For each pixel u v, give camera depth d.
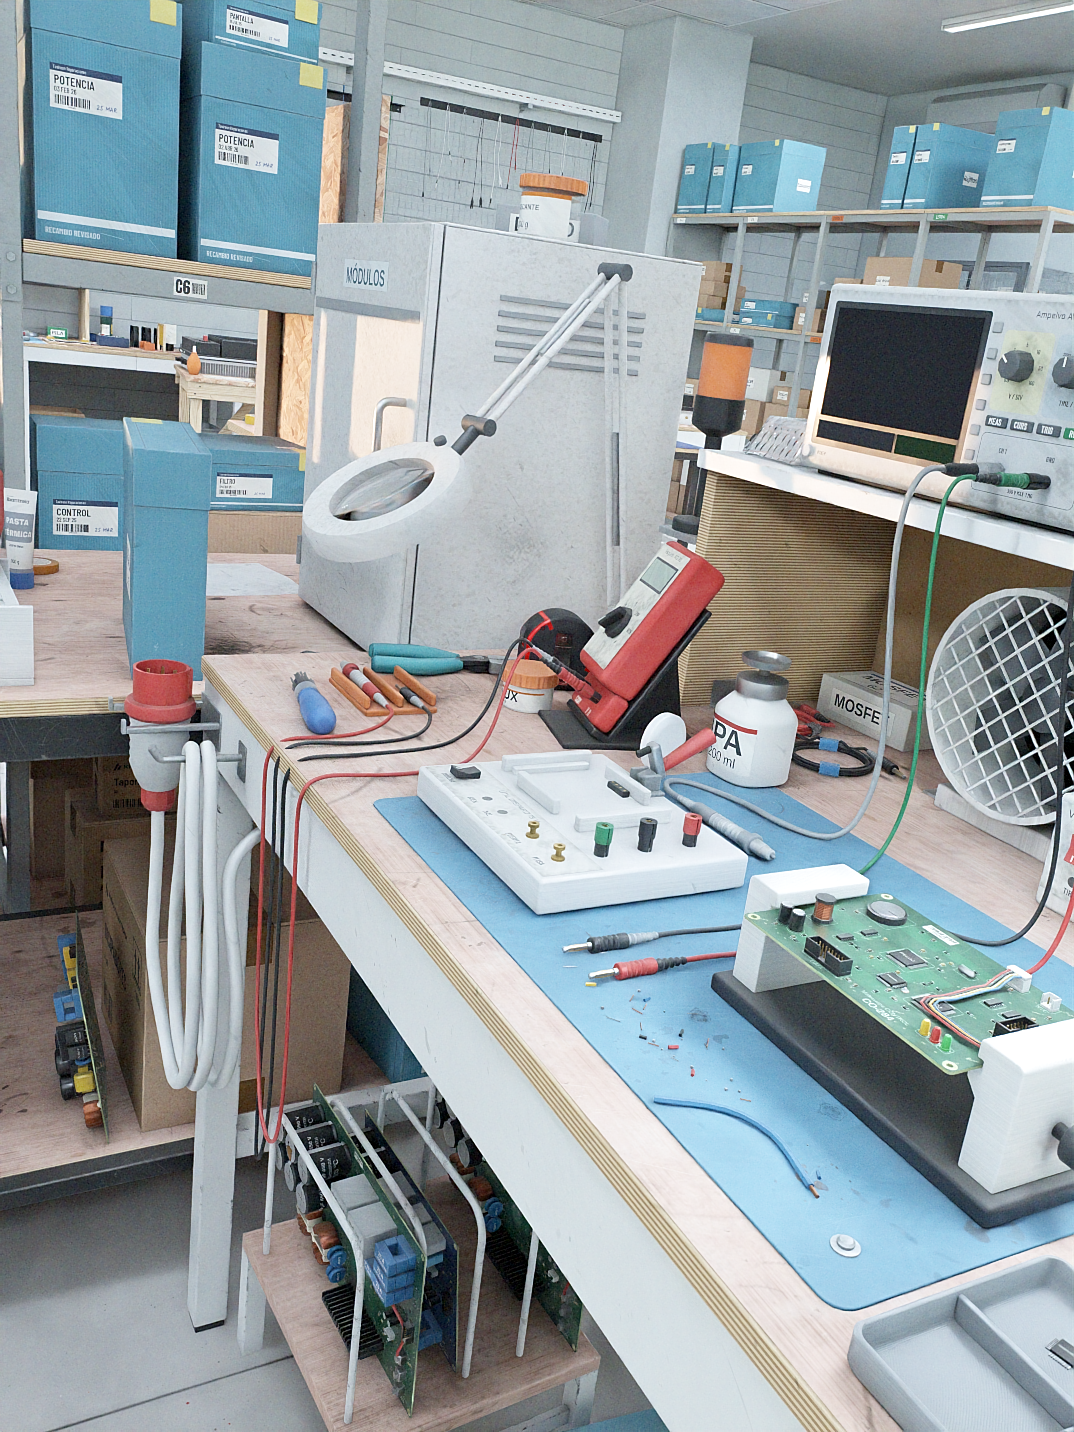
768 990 0.739
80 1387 1.436
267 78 1.863
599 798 0.954
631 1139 0.610
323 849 0.983
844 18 7.090
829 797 1.111
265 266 1.948
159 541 1.308
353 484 1.242
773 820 1.025
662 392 1.494
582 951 0.781
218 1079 1.237
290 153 1.912
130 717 1.242
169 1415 1.414
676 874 0.856
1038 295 0.914
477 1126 0.747
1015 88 7.839
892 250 9.052
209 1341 1.516
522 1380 1.318
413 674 1.314
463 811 0.904
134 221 1.842
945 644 1.089
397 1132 1.930
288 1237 1.472
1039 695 1.037
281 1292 1.392
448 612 1.456
